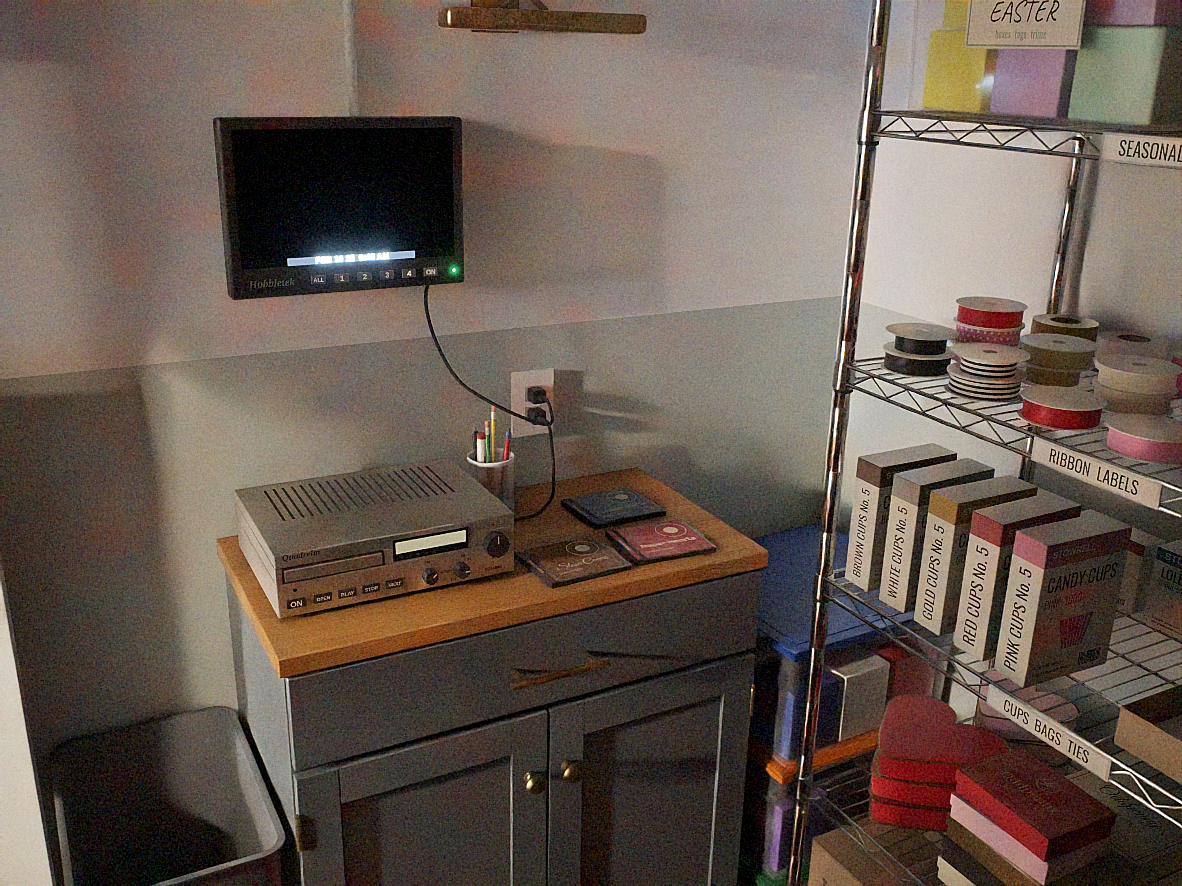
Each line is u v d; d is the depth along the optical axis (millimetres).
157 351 1703
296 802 1561
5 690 1577
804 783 1847
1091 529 1412
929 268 2083
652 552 1791
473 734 1661
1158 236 1665
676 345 2153
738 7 1993
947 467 1614
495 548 1668
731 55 2016
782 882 2061
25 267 1584
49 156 1556
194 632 1868
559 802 1782
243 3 1613
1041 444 1314
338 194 1677
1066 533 1398
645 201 2024
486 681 1642
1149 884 1566
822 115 2150
